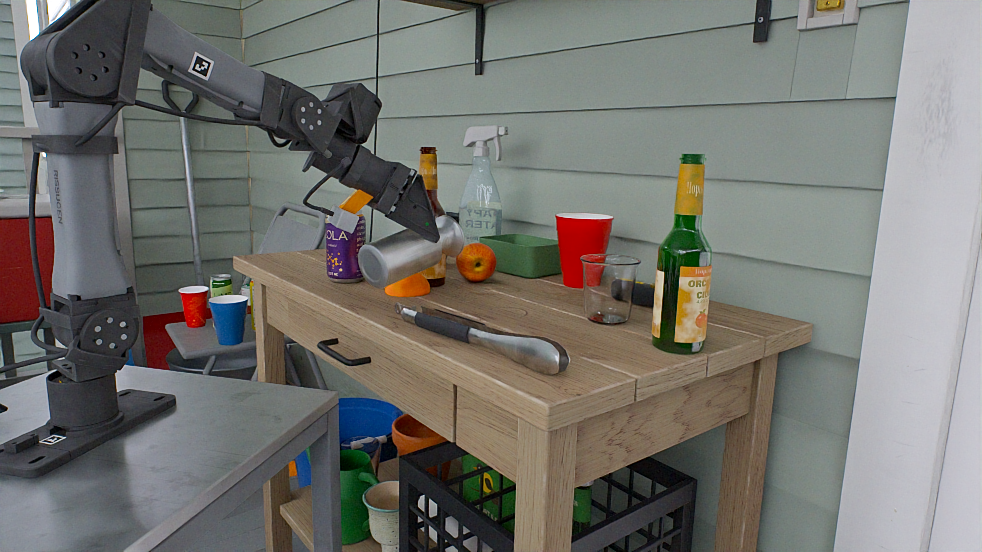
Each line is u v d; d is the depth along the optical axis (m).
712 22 0.990
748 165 0.968
